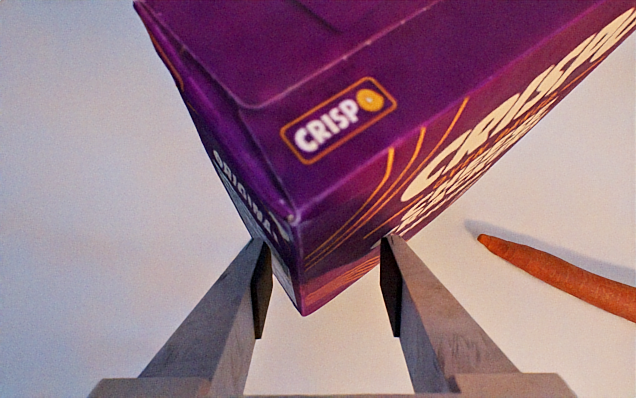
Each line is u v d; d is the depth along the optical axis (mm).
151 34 80
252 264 127
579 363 288
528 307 302
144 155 351
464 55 77
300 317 301
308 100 73
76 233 326
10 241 324
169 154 351
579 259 315
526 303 303
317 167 68
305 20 80
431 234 324
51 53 392
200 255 319
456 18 81
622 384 283
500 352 83
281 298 306
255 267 127
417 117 71
